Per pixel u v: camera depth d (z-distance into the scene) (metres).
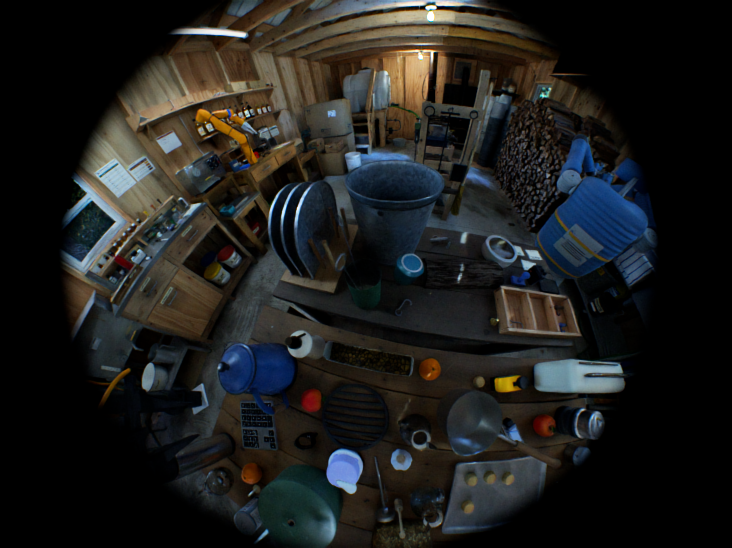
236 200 1.373
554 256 0.651
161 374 0.663
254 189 1.448
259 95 1.458
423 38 1.353
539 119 1.028
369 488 0.203
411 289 0.549
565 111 0.738
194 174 0.946
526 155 1.430
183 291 0.899
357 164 2.567
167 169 0.858
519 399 0.263
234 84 0.994
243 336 1.192
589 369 0.153
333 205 0.635
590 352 0.625
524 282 0.469
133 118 0.420
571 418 0.151
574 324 0.313
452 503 0.145
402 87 2.923
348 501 0.183
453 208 1.523
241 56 0.983
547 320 0.376
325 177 2.813
